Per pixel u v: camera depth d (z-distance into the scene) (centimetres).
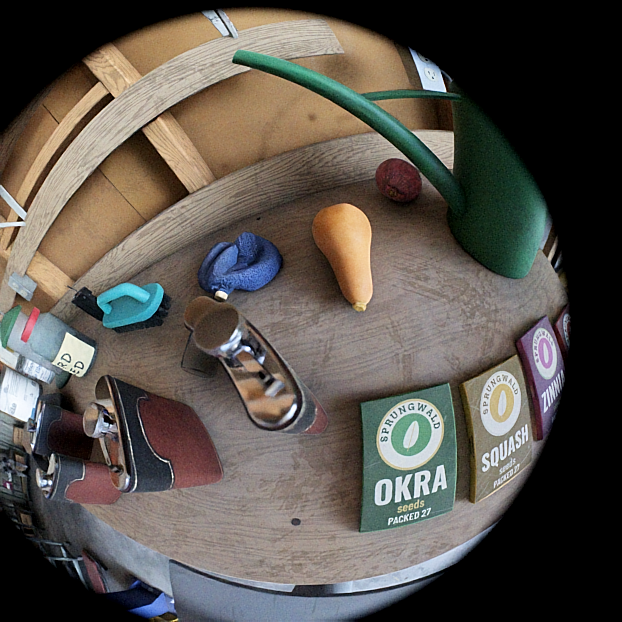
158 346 30.5
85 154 21.0
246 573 10.6
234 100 25.2
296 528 12.5
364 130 29.1
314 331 21.6
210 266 28.0
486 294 13.9
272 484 15.7
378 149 24.8
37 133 15.6
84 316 53.7
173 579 14.2
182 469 13.5
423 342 16.0
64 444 21.8
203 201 34.0
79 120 16.0
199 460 15.9
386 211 25.1
